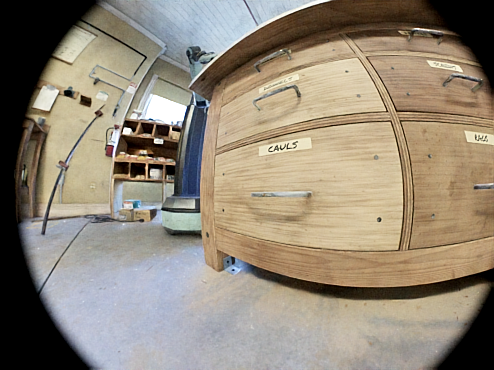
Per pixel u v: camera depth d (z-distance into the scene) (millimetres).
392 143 121
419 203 92
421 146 88
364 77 133
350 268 148
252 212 264
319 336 106
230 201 304
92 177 531
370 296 157
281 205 228
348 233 160
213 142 363
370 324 89
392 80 100
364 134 149
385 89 113
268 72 260
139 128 805
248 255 266
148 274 226
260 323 154
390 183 126
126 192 1059
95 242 219
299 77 211
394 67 88
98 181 604
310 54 191
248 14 725
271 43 238
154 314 111
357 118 153
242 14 716
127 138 742
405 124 103
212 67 321
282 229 224
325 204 185
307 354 76
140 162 827
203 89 435
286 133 229
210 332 118
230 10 621
